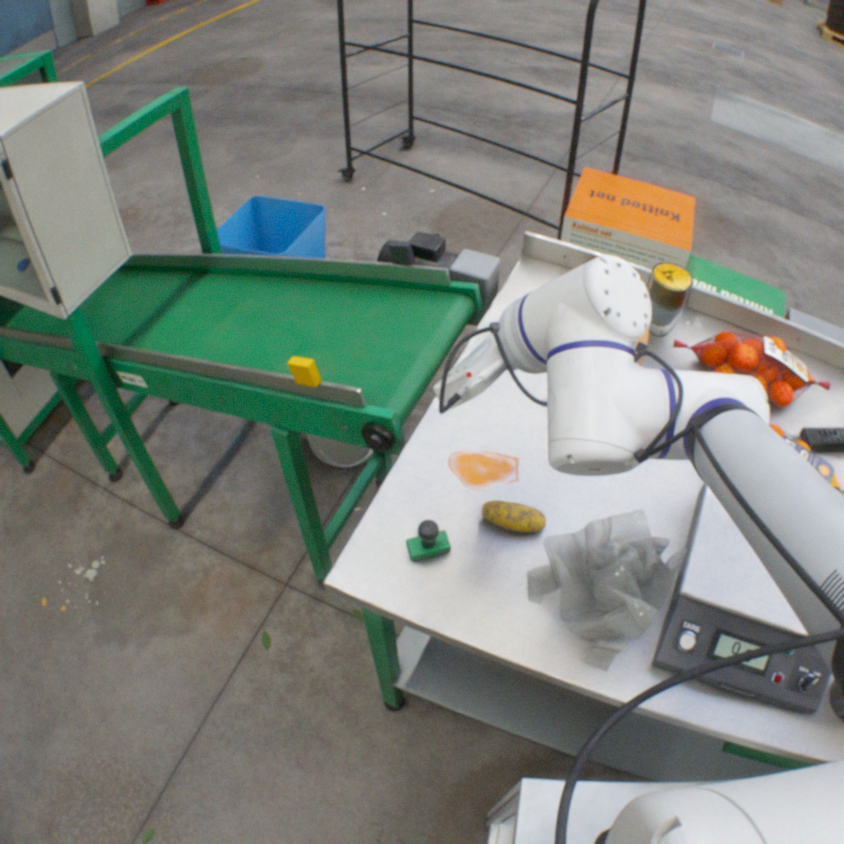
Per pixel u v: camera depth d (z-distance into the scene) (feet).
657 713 2.795
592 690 2.875
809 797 0.571
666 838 0.561
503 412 3.882
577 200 6.509
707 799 0.613
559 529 3.407
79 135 3.453
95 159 3.688
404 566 3.270
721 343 4.150
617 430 2.142
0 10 15.128
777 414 3.918
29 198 3.296
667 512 3.470
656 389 2.177
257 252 6.619
